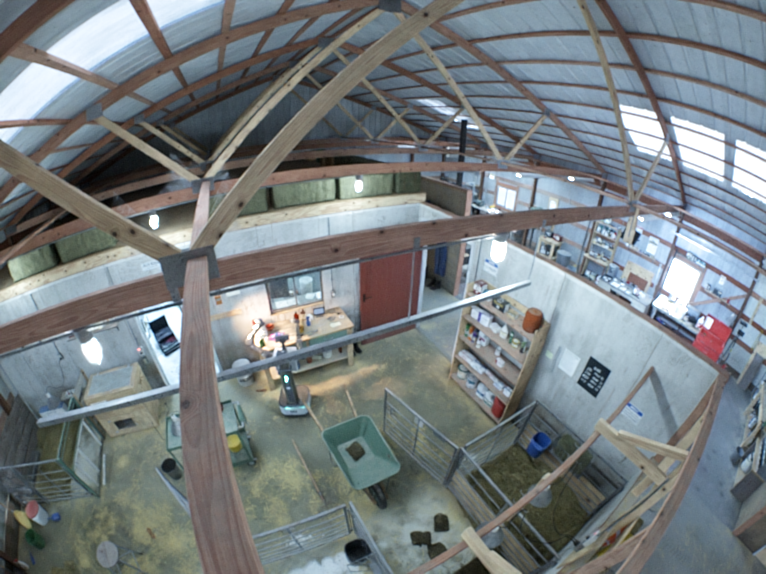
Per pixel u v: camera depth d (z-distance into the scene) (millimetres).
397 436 4126
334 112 9843
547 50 2913
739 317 4195
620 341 2565
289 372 3888
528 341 3726
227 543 355
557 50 2795
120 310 1130
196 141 8025
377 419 4373
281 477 3485
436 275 7772
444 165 4445
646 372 2326
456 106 7252
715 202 3901
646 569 1983
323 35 4435
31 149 1607
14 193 2151
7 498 1607
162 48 1781
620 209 2984
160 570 2106
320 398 4669
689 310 5339
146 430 3748
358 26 2852
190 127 7789
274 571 2446
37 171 659
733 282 4322
